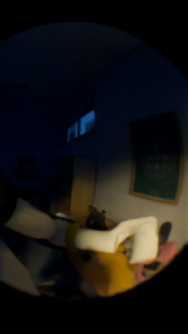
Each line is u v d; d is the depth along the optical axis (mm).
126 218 652
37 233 158
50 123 3137
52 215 231
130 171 719
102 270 203
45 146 3079
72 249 168
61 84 1451
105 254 357
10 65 593
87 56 675
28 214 158
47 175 2591
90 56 666
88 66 911
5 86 1088
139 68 381
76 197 1072
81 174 1099
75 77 1233
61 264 583
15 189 1519
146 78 381
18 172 2647
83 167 1111
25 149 2777
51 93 1756
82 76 1191
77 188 1077
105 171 1035
